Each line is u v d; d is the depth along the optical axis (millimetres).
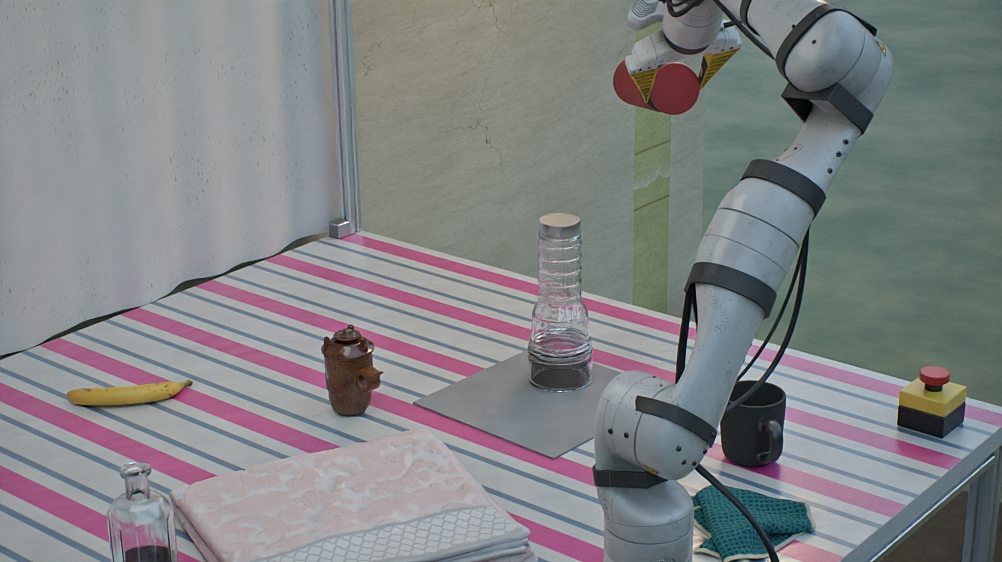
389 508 2023
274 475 2095
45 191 2594
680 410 1626
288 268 2929
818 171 1693
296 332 2658
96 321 2783
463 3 3326
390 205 3289
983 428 2296
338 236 3066
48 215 2608
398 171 3286
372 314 2723
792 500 2087
